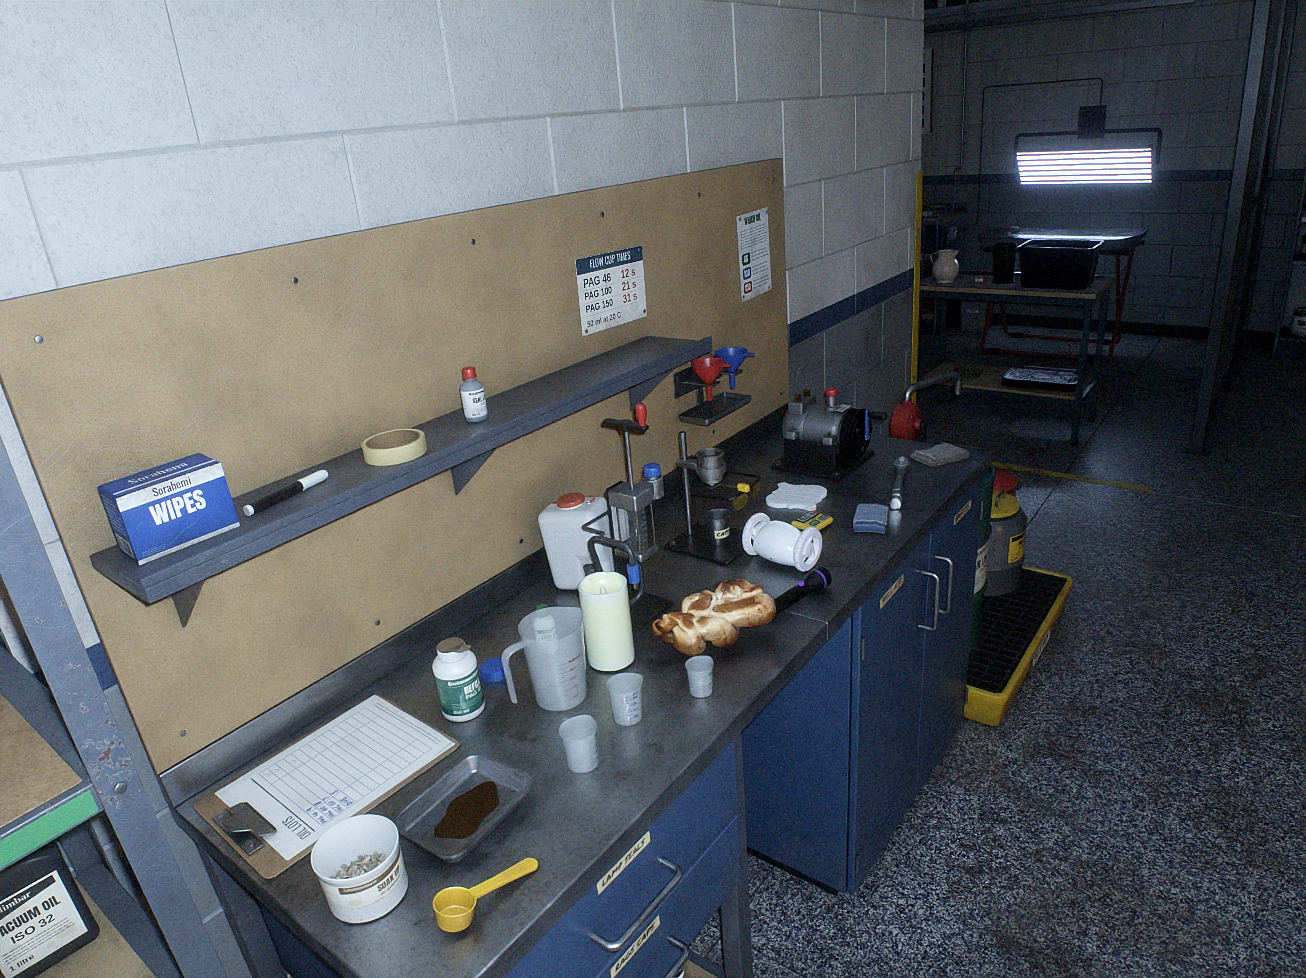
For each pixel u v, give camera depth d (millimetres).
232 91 1110
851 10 2378
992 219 6591
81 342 998
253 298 1157
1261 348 5672
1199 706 2485
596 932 1095
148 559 1011
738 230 2065
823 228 2472
